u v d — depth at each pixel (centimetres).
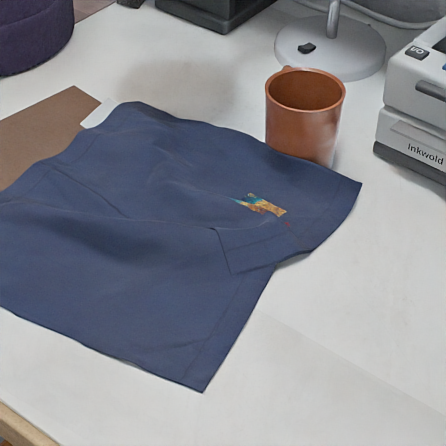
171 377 72.7
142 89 104.8
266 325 77.4
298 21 114.1
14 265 81.6
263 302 79.5
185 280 81.0
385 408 71.1
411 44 89.9
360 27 113.0
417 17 118.8
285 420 70.0
